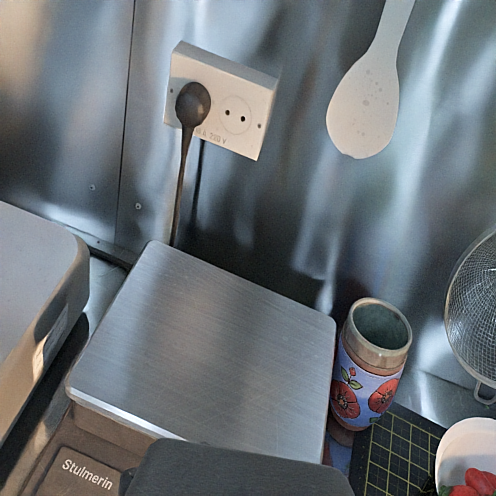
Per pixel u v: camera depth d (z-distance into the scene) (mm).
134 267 577
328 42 551
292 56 566
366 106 487
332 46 552
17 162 714
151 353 502
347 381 582
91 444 483
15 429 522
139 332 516
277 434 477
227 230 694
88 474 462
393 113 484
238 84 557
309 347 565
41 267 557
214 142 596
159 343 513
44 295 532
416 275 665
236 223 685
